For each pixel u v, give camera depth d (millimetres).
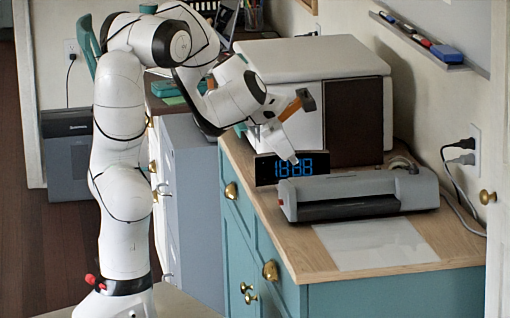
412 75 3516
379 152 3432
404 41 3294
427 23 3298
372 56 3561
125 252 2786
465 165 3128
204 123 3059
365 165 3436
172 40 2692
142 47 2714
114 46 2748
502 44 2516
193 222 3995
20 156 6348
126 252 2786
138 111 2720
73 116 5593
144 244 2810
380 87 3379
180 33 2705
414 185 3056
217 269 4055
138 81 2707
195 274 4047
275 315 3107
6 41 8986
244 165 3476
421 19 3348
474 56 2958
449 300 2840
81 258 5026
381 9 3774
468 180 3114
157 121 4362
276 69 3449
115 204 2685
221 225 3976
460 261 2805
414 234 2942
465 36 3009
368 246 2881
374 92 3379
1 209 5604
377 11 3821
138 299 2823
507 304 2635
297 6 4997
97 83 2705
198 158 3936
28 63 5695
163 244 4646
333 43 3733
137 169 2813
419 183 3058
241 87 3047
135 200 2684
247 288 3435
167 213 4334
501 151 2576
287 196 3012
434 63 3056
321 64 3488
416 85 3486
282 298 3030
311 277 2752
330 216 3027
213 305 4089
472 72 3016
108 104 2695
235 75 3078
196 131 4089
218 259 4046
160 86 4439
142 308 2826
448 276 2822
